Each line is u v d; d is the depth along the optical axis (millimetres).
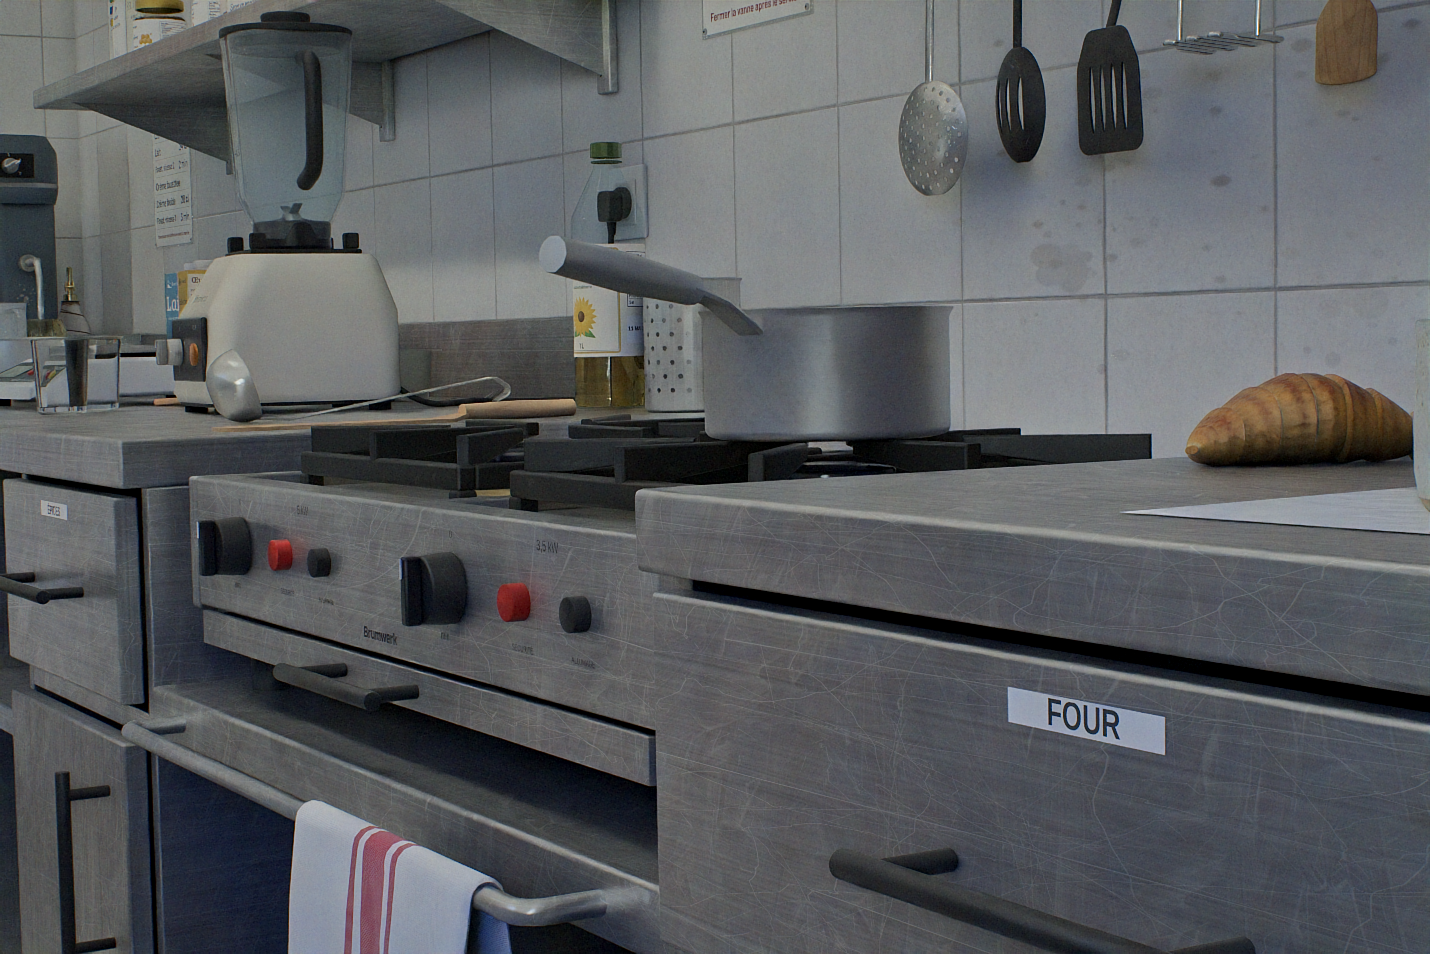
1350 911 702
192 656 1849
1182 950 726
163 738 1661
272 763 1595
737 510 1002
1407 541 740
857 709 929
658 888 1125
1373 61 1592
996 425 2067
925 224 2145
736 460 1382
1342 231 1698
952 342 2118
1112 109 1824
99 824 1911
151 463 1825
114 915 1886
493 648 1331
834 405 1345
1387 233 1661
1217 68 1802
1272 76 1751
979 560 854
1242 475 1090
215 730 1699
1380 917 691
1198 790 757
